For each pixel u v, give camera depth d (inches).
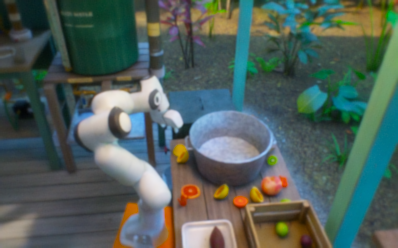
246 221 56.28
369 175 46.19
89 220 88.93
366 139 43.97
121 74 89.81
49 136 96.26
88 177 101.25
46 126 94.35
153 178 54.11
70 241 83.89
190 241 55.95
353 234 53.97
